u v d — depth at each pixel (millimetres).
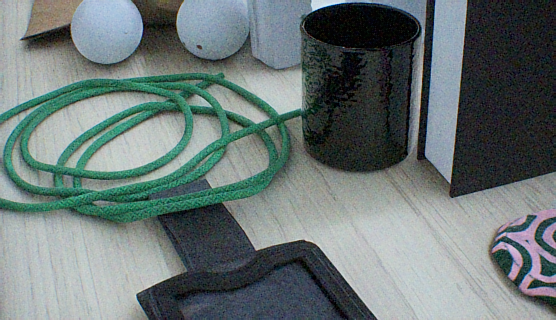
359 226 336
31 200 358
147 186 355
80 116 422
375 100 348
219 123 411
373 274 310
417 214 342
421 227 334
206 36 448
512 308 291
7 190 365
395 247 324
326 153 369
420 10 471
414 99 363
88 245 329
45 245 330
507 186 357
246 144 393
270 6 436
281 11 441
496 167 350
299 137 397
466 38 310
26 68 474
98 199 346
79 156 388
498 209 343
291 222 340
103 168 379
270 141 387
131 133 405
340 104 351
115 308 297
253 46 465
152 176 372
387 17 378
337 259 319
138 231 337
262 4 441
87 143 398
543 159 358
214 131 404
